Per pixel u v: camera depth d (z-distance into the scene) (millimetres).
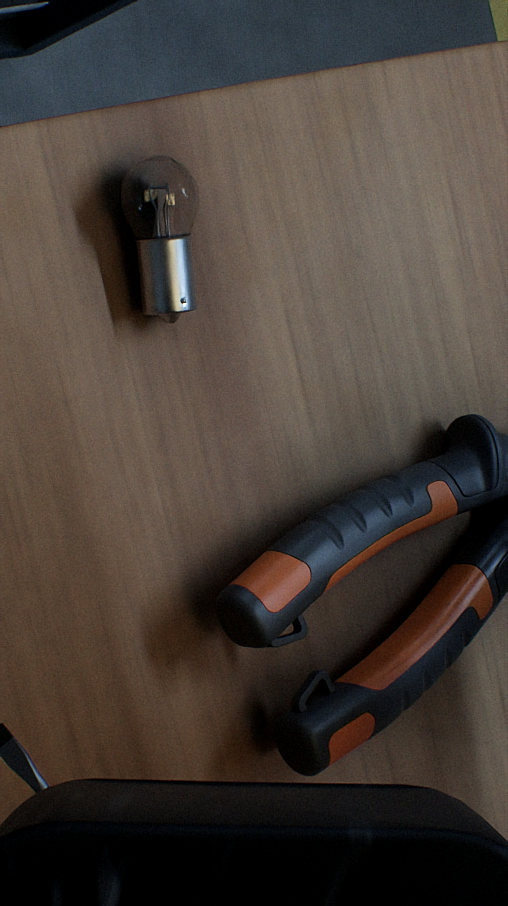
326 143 488
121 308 447
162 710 453
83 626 440
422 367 508
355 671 471
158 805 121
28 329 431
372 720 461
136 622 449
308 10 1572
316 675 458
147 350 452
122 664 446
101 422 444
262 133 475
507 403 529
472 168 522
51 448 435
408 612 504
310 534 454
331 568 453
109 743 444
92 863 112
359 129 495
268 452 475
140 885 113
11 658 427
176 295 439
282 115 479
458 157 518
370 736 464
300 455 481
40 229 433
